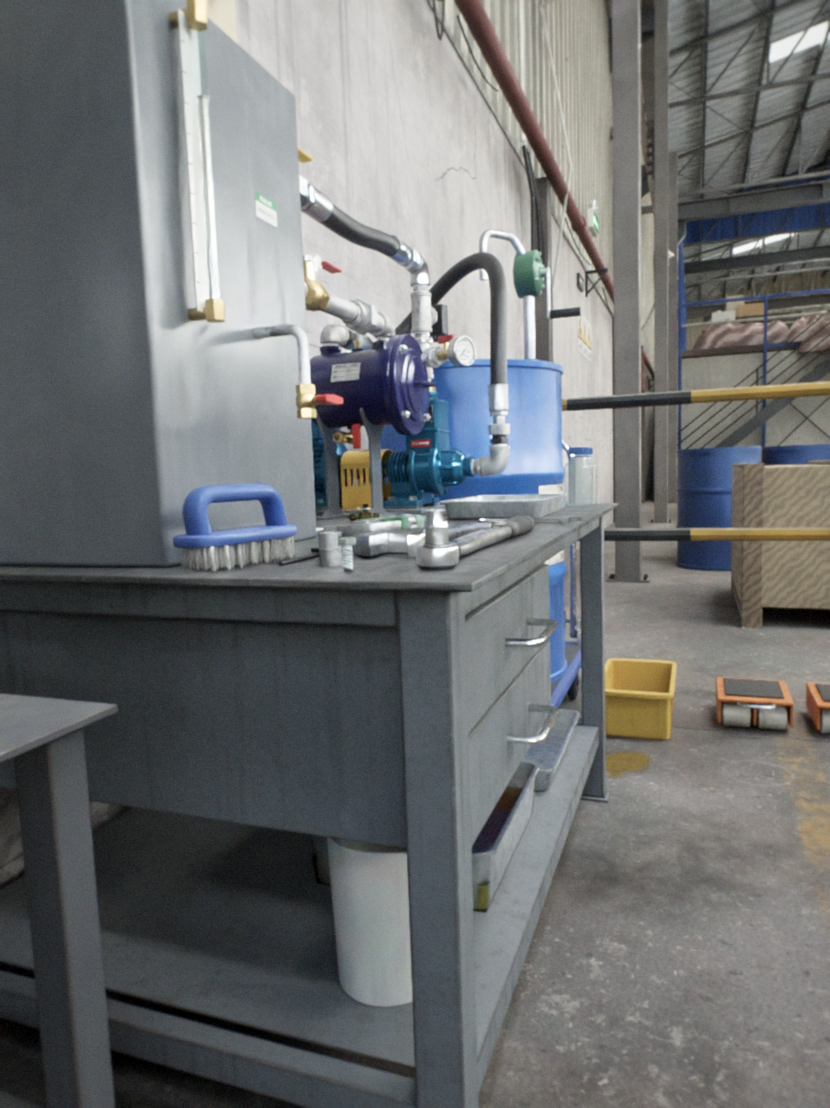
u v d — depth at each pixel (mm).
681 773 1947
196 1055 837
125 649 860
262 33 1950
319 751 786
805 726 2255
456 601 682
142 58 754
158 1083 1006
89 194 775
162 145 783
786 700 2193
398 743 754
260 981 929
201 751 839
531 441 2030
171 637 836
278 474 1004
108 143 760
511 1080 991
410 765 694
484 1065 822
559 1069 1006
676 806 1761
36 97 784
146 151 760
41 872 636
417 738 688
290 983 924
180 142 810
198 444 842
